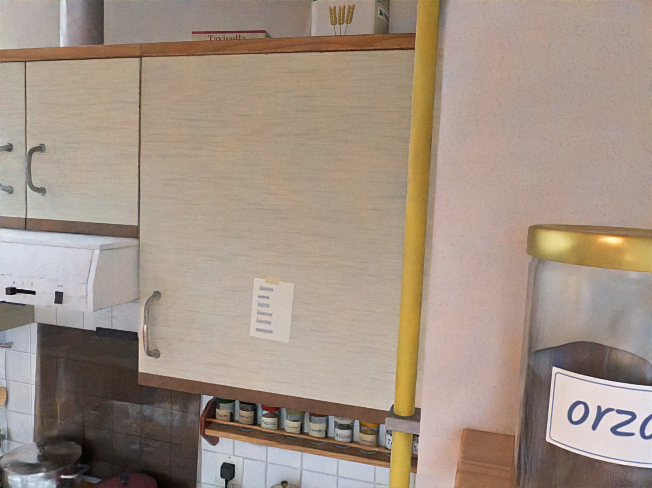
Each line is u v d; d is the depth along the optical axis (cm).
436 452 40.4
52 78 121.0
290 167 107.1
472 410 39.4
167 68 112.8
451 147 38.2
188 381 117.8
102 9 138.2
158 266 117.5
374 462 133.2
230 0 142.5
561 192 36.5
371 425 134.6
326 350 108.3
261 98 107.5
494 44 36.8
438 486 40.6
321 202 105.9
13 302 122.7
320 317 108.1
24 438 175.0
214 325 114.9
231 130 109.9
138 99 115.3
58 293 107.6
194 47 110.6
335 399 108.7
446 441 40.1
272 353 111.7
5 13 163.2
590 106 35.5
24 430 174.7
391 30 131.6
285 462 149.2
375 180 102.6
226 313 113.9
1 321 157.7
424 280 101.6
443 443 40.2
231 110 109.6
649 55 34.3
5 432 177.1
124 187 118.2
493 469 33.3
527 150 36.8
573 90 35.7
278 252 109.4
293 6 137.9
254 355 112.9
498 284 38.1
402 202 101.5
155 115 114.5
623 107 35.0
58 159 122.5
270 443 140.8
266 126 107.8
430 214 100.3
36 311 168.9
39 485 145.5
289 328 110.1
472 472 32.8
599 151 35.6
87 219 121.7
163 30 148.8
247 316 112.6
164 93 113.5
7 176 127.0
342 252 105.6
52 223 124.3
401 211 101.7
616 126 35.2
